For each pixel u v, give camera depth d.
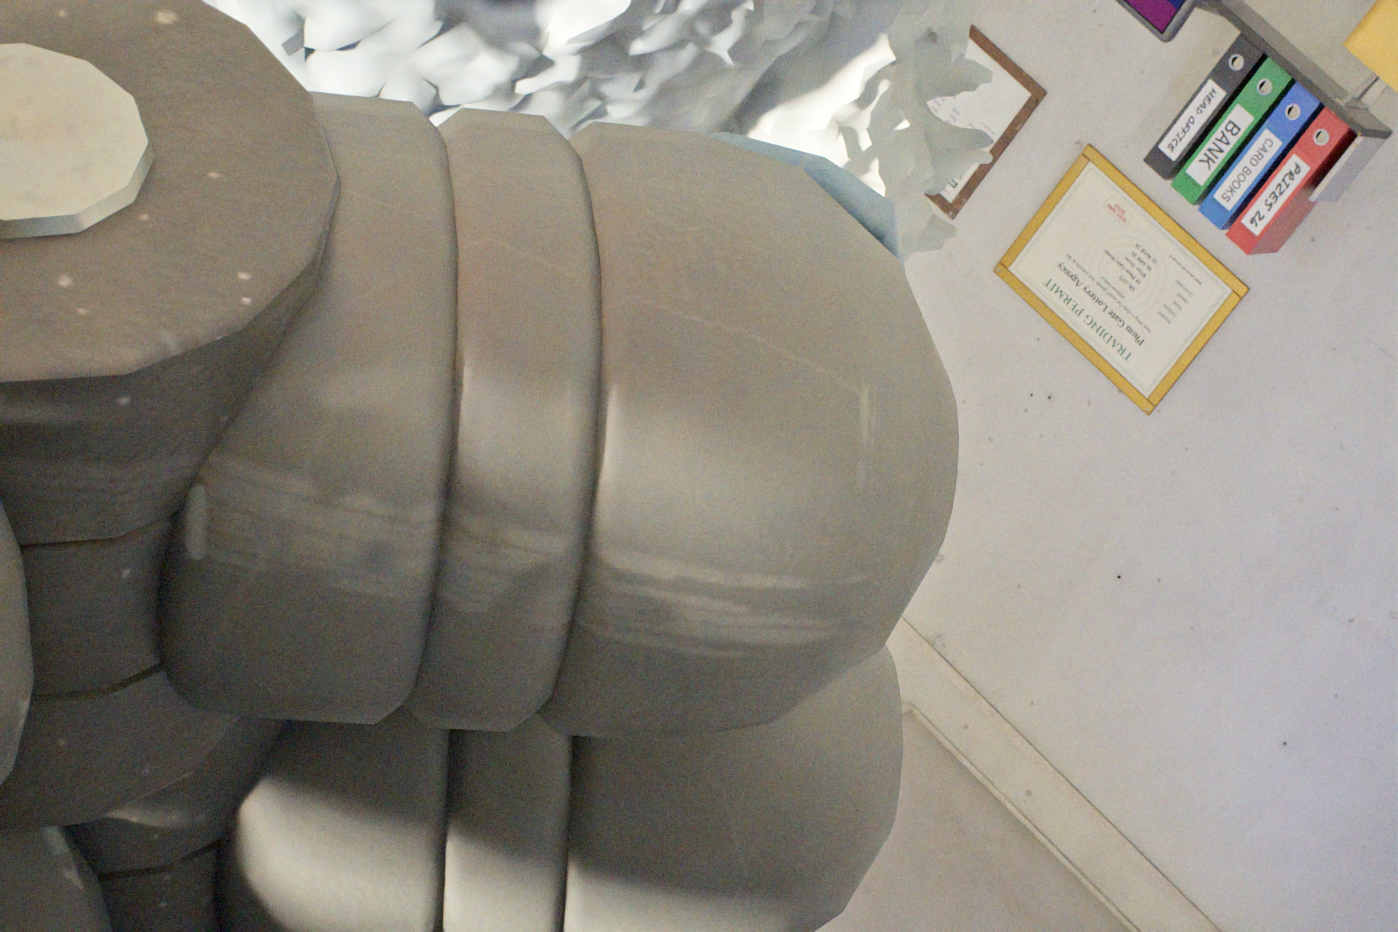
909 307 0.094
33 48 0.087
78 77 0.087
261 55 0.090
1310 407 5.796
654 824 0.109
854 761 0.112
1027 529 6.077
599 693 0.091
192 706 0.093
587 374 0.087
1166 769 5.997
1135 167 5.903
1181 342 5.890
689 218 0.090
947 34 0.250
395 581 0.086
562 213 0.089
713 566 0.088
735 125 0.236
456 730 0.108
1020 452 6.068
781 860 0.110
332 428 0.085
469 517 0.086
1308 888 5.892
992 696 6.147
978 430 6.103
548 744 0.108
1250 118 5.496
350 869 0.108
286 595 0.086
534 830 0.108
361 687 0.090
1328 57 5.715
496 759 0.108
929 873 5.607
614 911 0.110
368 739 0.107
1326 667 5.833
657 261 0.088
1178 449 5.921
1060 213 5.974
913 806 5.815
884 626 0.094
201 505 0.085
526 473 0.086
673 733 0.095
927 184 0.254
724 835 0.109
